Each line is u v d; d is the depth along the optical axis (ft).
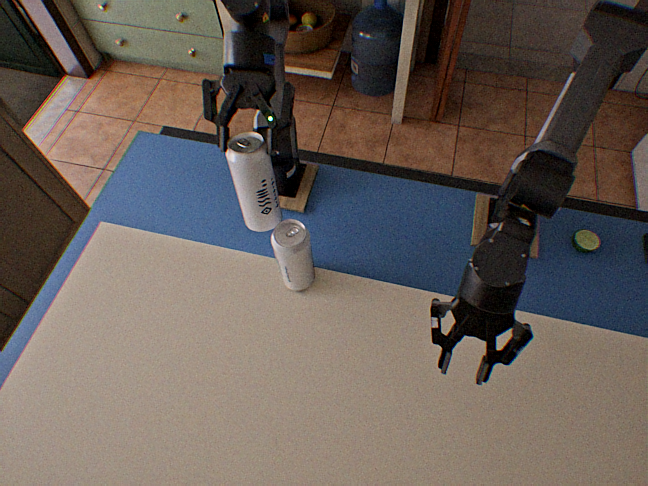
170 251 2.996
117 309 2.794
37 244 5.479
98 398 2.526
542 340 2.648
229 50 2.069
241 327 2.721
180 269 2.927
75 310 2.796
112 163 7.295
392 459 2.345
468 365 2.583
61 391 2.549
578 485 2.271
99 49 8.248
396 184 3.247
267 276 2.890
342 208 3.150
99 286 2.876
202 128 7.649
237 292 2.838
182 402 2.507
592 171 7.041
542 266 2.896
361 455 2.357
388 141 7.432
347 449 2.373
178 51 7.847
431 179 3.276
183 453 2.377
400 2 7.486
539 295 2.795
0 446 2.410
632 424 2.410
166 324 2.739
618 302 2.763
